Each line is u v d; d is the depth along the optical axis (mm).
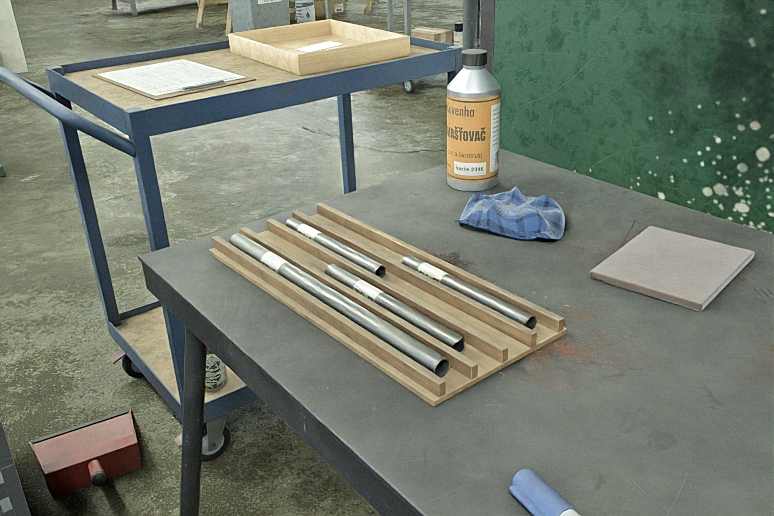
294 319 768
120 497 1685
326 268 825
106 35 7094
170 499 1672
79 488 1711
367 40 1932
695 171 1152
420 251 852
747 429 593
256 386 725
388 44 1764
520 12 1335
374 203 1038
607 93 1238
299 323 760
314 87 1569
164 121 1402
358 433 605
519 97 1396
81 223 3089
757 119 1052
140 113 1370
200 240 950
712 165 1127
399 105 4539
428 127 4112
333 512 1618
